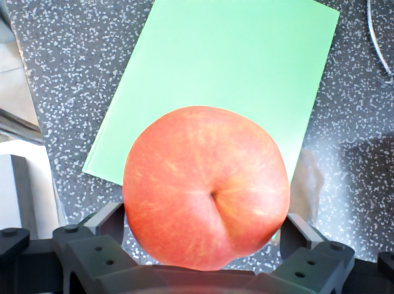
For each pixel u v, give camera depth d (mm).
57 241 97
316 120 287
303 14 291
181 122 133
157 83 261
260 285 65
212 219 123
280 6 289
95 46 270
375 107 298
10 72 1130
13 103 1114
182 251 124
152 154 128
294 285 66
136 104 256
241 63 275
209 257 125
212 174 122
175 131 129
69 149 253
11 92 1120
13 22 263
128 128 252
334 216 275
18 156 899
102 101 263
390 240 278
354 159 286
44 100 256
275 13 288
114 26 275
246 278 84
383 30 313
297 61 283
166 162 124
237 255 136
